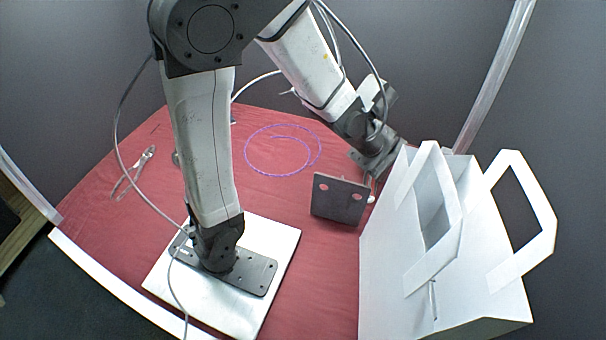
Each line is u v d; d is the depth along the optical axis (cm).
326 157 63.7
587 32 19.4
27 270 96.9
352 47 56.0
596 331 12.1
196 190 26.8
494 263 22.8
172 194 53.9
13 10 26.8
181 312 36.7
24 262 99.6
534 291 22.8
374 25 50.5
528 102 34.0
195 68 16.7
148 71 68.2
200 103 20.5
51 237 43.0
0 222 88.3
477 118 53.4
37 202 41.1
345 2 49.1
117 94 60.0
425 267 19.7
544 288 21.2
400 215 28.4
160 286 38.2
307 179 58.5
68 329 82.0
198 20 14.6
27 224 101.3
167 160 61.3
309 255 45.6
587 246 16.8
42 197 42.2
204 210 28.7
